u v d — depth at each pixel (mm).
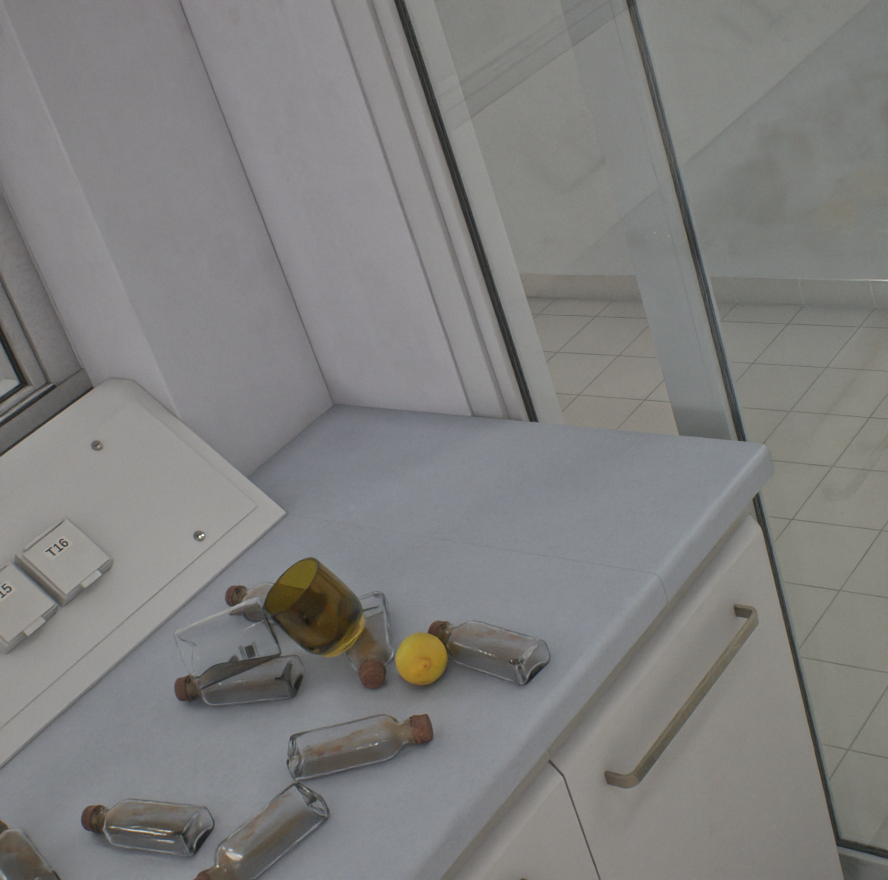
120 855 1443
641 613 1556
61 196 1844
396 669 1572
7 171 1884
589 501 1740
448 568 1708
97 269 1883
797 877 1964
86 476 1866
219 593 1812
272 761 1500
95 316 1945
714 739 1764
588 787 1572
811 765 1964
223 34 1891
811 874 1995
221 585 1827
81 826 1500
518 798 1502
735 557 1767
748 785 1837
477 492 1834
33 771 1607
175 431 1946
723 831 1800
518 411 1971
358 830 1374
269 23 1833
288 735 1530
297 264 2051
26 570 1762
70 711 1687
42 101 1763
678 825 1718
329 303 2056
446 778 1400
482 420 1990
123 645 1755
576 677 1480
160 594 1807
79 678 1715
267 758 1507
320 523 1884
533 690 1474
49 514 1821
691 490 1695
